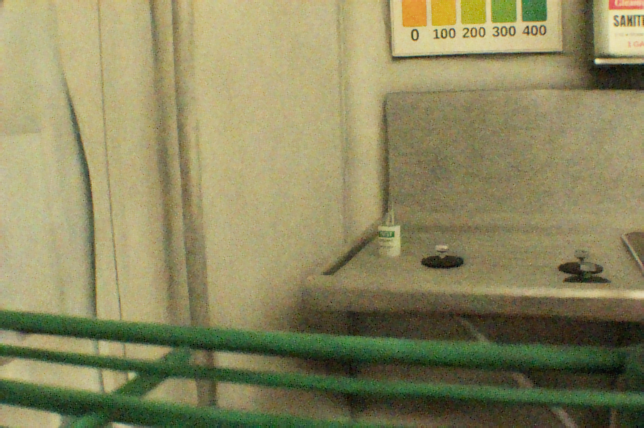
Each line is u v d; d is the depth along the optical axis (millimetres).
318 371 1451
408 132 1531
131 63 765
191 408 147
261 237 1145
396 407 1694
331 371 1543
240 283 1064
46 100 563
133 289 776
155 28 812
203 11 931
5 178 531
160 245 834
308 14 1365
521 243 1241
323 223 1476
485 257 1139
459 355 180
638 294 853
